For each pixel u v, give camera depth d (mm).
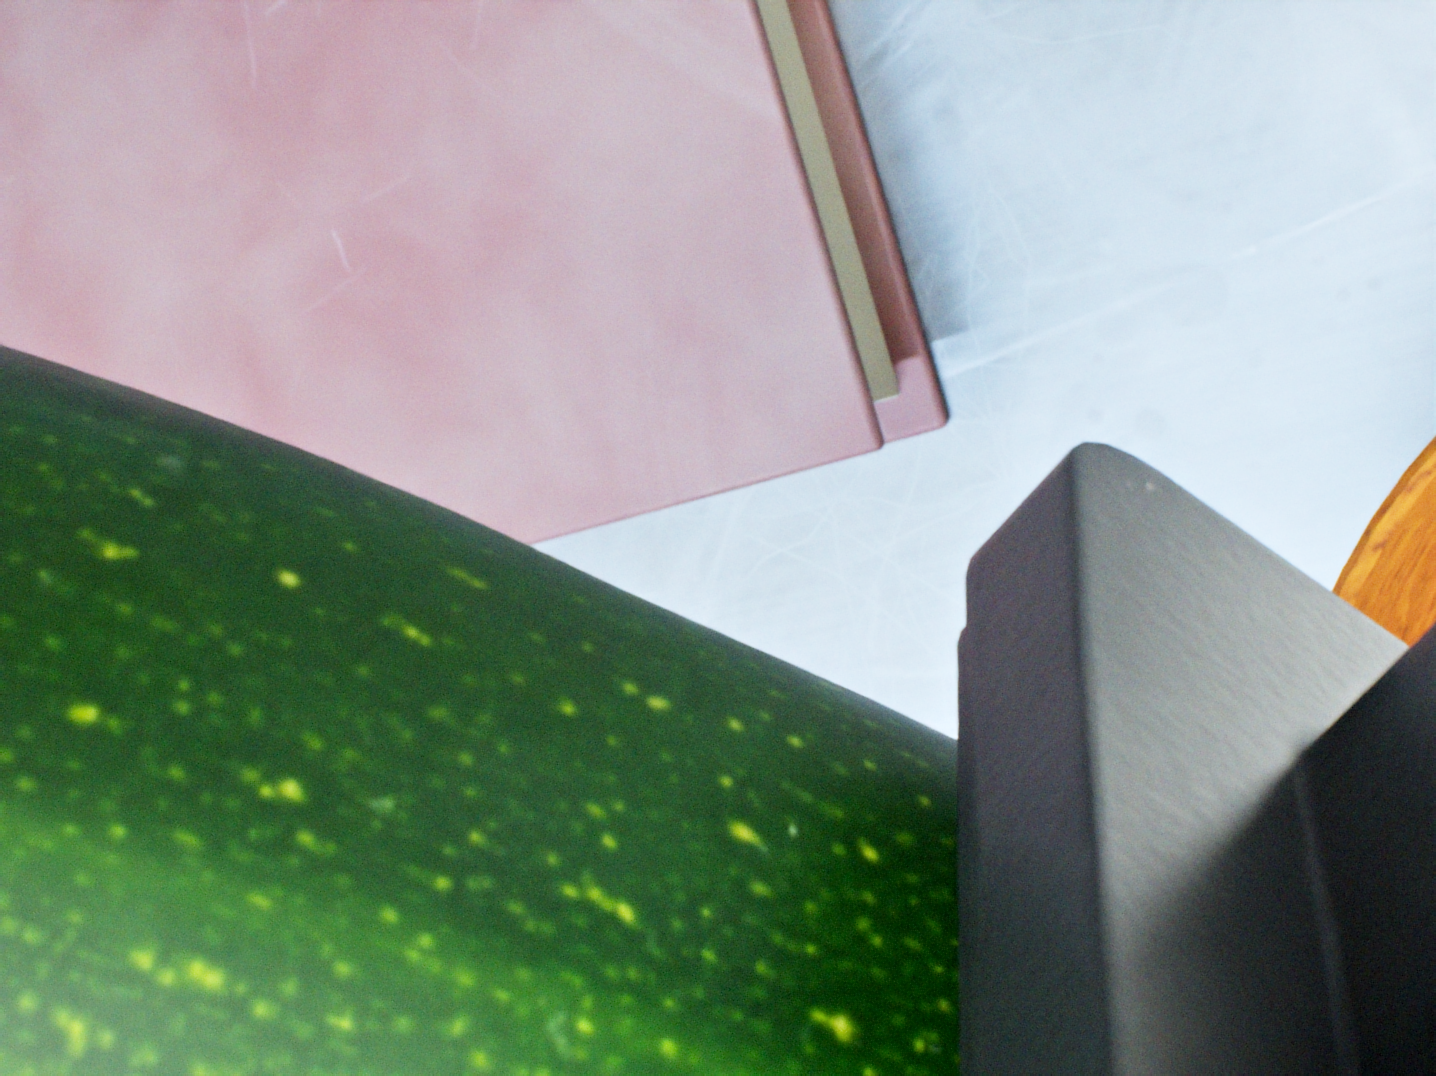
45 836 85
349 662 93
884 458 377
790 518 383
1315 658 99
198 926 86
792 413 357
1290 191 352
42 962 84
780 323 356
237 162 382
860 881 96
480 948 89
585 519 370
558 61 362
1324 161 350
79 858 86
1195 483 362
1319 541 357
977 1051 80
